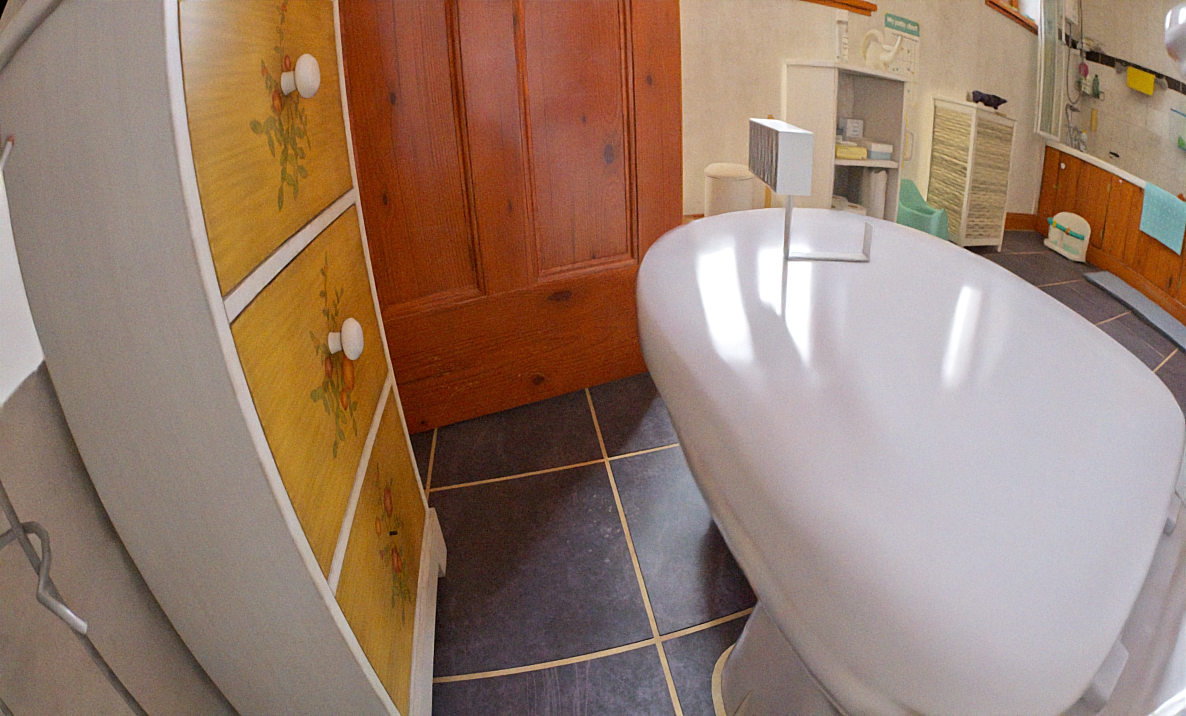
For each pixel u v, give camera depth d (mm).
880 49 1429
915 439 163
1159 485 107
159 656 269
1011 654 88
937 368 200
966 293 272
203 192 194
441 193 804
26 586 129
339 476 368
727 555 682
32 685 107
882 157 1536
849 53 1640
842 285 284
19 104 103
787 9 1535
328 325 380
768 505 165
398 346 868
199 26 169
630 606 627
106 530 238
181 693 284
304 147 335
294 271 316
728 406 201
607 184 904
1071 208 1888
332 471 355
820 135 1494
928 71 1716
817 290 278
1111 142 1744
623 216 940
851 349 220
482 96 753
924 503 138
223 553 263
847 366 208
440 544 678
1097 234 1710
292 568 279
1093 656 76
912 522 133
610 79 825
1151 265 1316
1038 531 114
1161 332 1081
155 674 256
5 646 91
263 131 262
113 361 192
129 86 141
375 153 735
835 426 177
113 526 248
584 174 881
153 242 178
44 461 173
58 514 181
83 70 122
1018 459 143
